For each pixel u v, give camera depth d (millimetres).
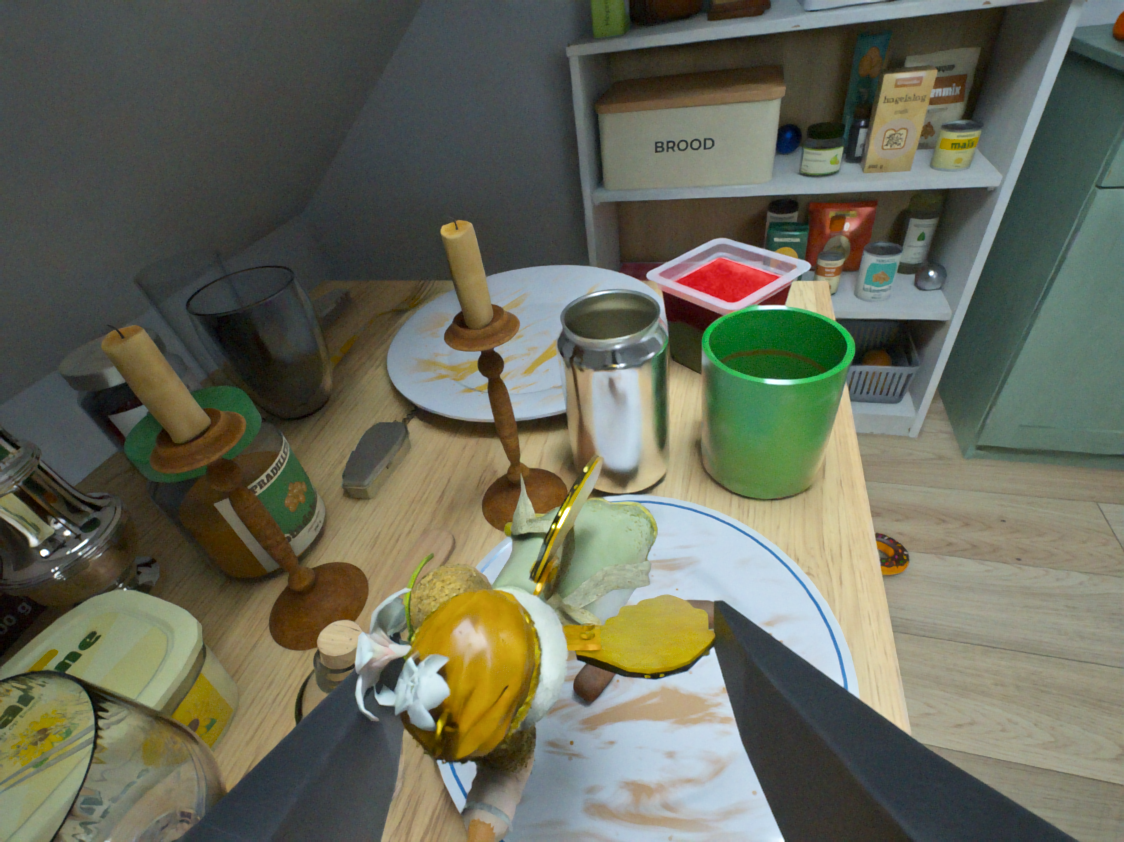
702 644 90
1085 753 848
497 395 315
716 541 315
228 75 865
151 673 247
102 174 791
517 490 365
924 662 979
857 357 1529
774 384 289
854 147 1127
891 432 1397
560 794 234
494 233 1626
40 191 713
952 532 1168
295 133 1244
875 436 1405
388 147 1540
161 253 1136
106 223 891
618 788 238
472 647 62
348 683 83
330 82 1196
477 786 84
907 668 975
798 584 285
